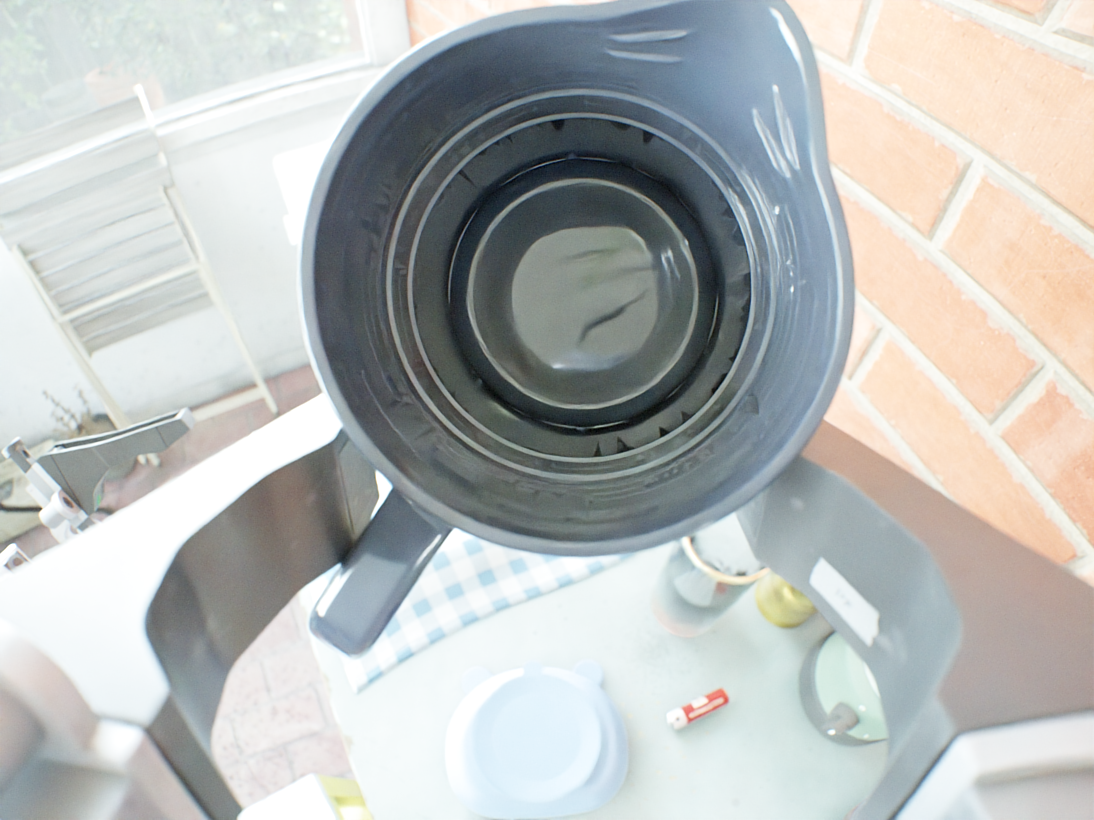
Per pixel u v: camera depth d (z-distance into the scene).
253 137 1.181
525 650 0.447
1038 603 0.057
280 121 1.184
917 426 0.382
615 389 0.190
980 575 0.063
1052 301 0.256
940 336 0.338
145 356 1.461
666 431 0.148
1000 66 0.232
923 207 0.315
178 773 0.050
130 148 1.020
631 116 0.125
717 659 0.440
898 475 0.085
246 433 1.606
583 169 0.176
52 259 1.060
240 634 0.084
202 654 0.073
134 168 1.091
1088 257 0.229
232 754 1.099
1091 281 0.231
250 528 0.085
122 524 0.074
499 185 0.171
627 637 0.453
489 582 0.475
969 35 0.239
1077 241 0.232
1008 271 0.276
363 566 0.103
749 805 0.372
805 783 0.379
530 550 0.094
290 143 1.241
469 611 0.463
